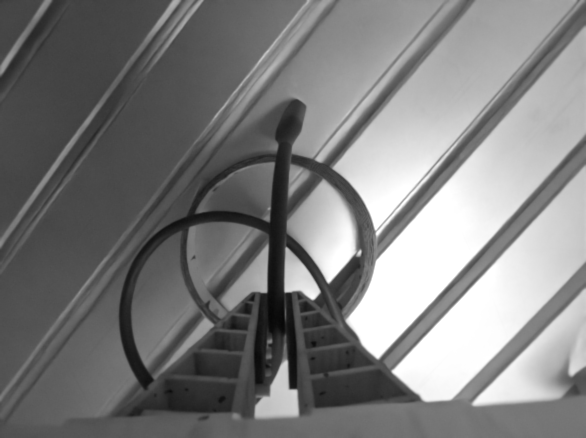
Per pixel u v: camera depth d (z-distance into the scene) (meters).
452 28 0.152
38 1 0.150
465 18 0.152
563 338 0.174
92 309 0.171
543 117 0.158
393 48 0.153
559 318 0.172
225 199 0.163
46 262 0.167
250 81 0.159
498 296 0.170
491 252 0.174
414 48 0.165
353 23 0.152
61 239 0.165
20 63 0.160
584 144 0.170
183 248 0.154
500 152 0.160
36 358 0.181
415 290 0.170
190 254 0.159
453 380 0.177
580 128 0.159
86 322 0.172
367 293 0.170
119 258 0.179
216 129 0.167
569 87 0.156
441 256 0.167
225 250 0.166
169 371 0.059
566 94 0.156
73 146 0.161
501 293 0.170
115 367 0.175
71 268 0.168
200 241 0.166
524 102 0.157
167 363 0.175
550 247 0.167
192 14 0.152
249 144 0.159
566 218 0.165
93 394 0.177
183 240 0.153
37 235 0.165
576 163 0.165
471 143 0.166
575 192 0.163
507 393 0.178
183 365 0.063
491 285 0.169
